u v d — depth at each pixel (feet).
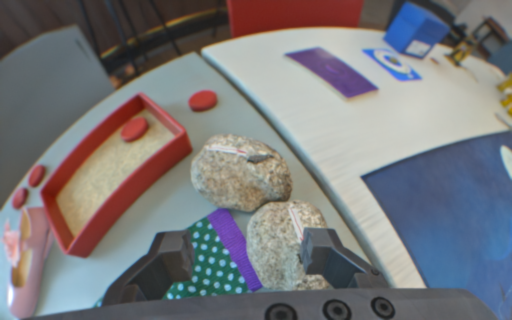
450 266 0.719
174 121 0.363
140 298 0.184
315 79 0.527
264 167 0.418
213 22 1.626
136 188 0.408
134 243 0.463
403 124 0.632
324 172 0.579
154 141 0.416
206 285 0.514
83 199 0.372
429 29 0.362
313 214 0.460
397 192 0.638
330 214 0.595
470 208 0.736
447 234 0.705
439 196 0.686
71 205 0.358
